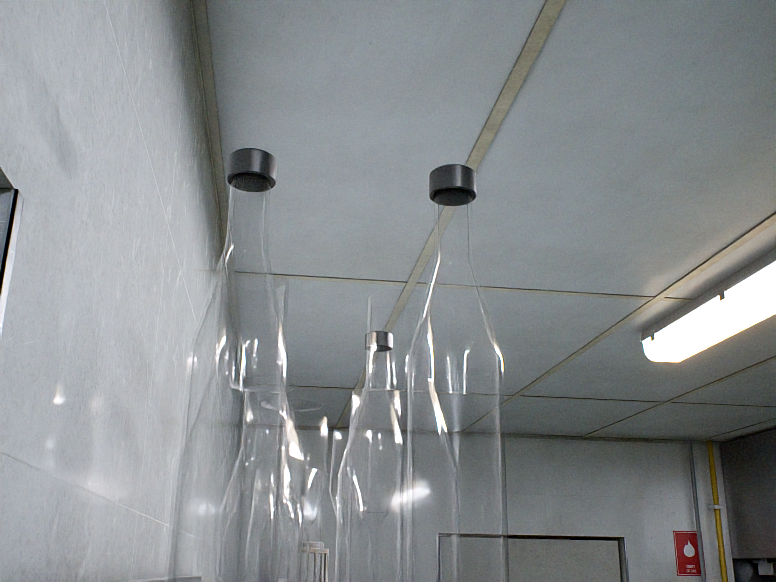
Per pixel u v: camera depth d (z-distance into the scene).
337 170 1.423
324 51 1.096
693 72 1.129
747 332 2.330
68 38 0.475
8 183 0.392
